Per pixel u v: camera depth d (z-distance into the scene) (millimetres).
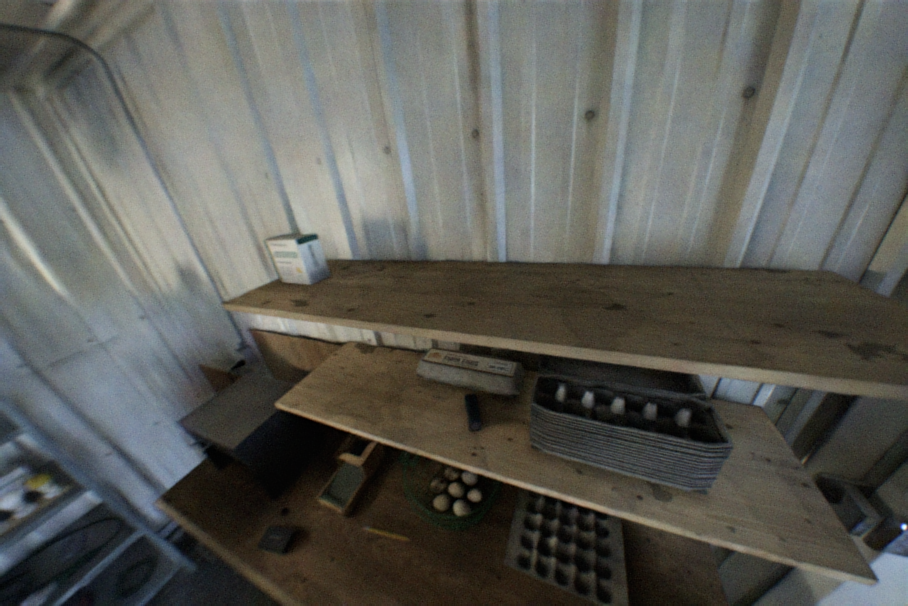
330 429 1225
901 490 505
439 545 794
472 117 570
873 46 338
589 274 544
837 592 606
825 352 282
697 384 505
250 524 896
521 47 487
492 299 491
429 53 545
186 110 852
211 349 1645
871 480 556
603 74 463
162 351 1602
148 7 708
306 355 1187
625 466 474
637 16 412
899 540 486
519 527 793
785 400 585
